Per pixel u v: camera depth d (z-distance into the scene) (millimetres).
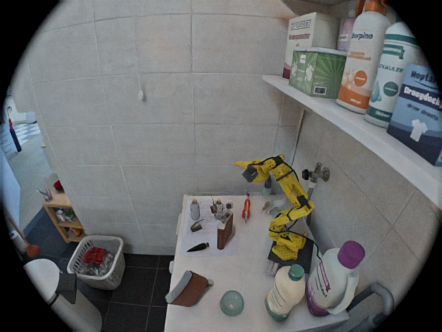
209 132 1003
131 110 921
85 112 906
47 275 716
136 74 837
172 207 1257
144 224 1333
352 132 271
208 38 780
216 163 1101
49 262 782
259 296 538
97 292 1187
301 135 963
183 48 795
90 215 1276
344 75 342
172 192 1193
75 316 770
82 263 1179
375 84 257
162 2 692
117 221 1311
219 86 888
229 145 1047
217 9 721
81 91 850
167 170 1109
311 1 604
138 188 1166
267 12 732
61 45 729
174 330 444
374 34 256
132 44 769
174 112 940
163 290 1273
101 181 1128
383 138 222
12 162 2610
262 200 925
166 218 1308
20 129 3973
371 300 434
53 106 871
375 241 461
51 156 1019
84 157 1037
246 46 803
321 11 633
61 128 937
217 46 799
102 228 1348
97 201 1209
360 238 524
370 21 255
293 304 389
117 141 1000
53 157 1024
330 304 417
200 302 519
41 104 858
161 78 854
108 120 938
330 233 689
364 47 280
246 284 573
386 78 234
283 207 834
